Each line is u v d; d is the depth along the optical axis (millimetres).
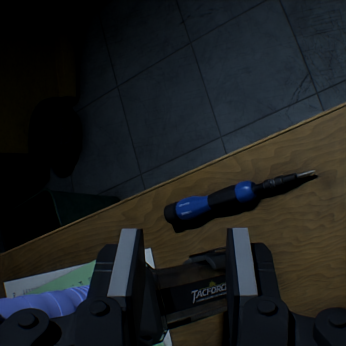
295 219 486
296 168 486
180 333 562
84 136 1724
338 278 459
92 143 1702
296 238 485
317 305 470
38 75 1615
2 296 758
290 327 130
